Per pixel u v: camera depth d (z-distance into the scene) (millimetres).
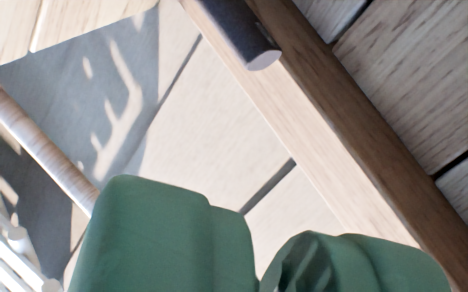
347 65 551
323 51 558
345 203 549
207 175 824
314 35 562
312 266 57
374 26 517
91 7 552
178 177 870
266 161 736
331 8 540
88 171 1062
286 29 554
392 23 504
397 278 53
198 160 823
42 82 1061
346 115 536
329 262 54
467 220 524
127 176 55
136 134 917
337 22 541
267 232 771
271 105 569
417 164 539
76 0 529
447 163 519
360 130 535
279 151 714
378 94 539
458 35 469
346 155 528
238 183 788
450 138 506
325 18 549
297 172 690
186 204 52
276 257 66
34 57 1043
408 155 540
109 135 967
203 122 782
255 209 767
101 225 51
